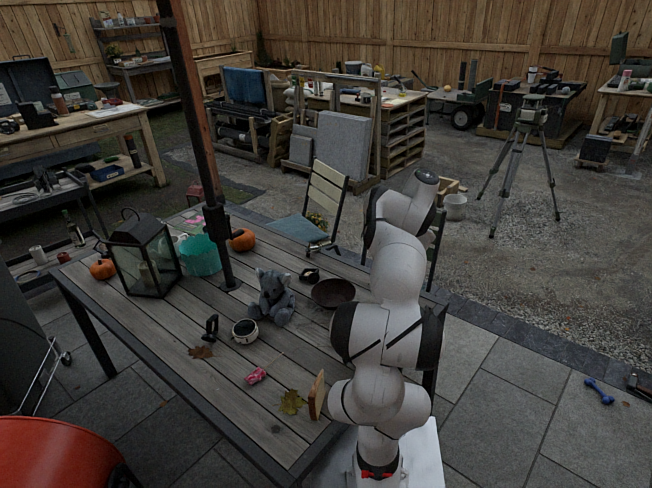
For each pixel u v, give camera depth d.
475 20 5.911
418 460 1.219
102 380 2.265
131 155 4.248
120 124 3.966
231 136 5.172
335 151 4.134
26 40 5.766
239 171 4.793
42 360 2.124
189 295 1.695
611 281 2.802
